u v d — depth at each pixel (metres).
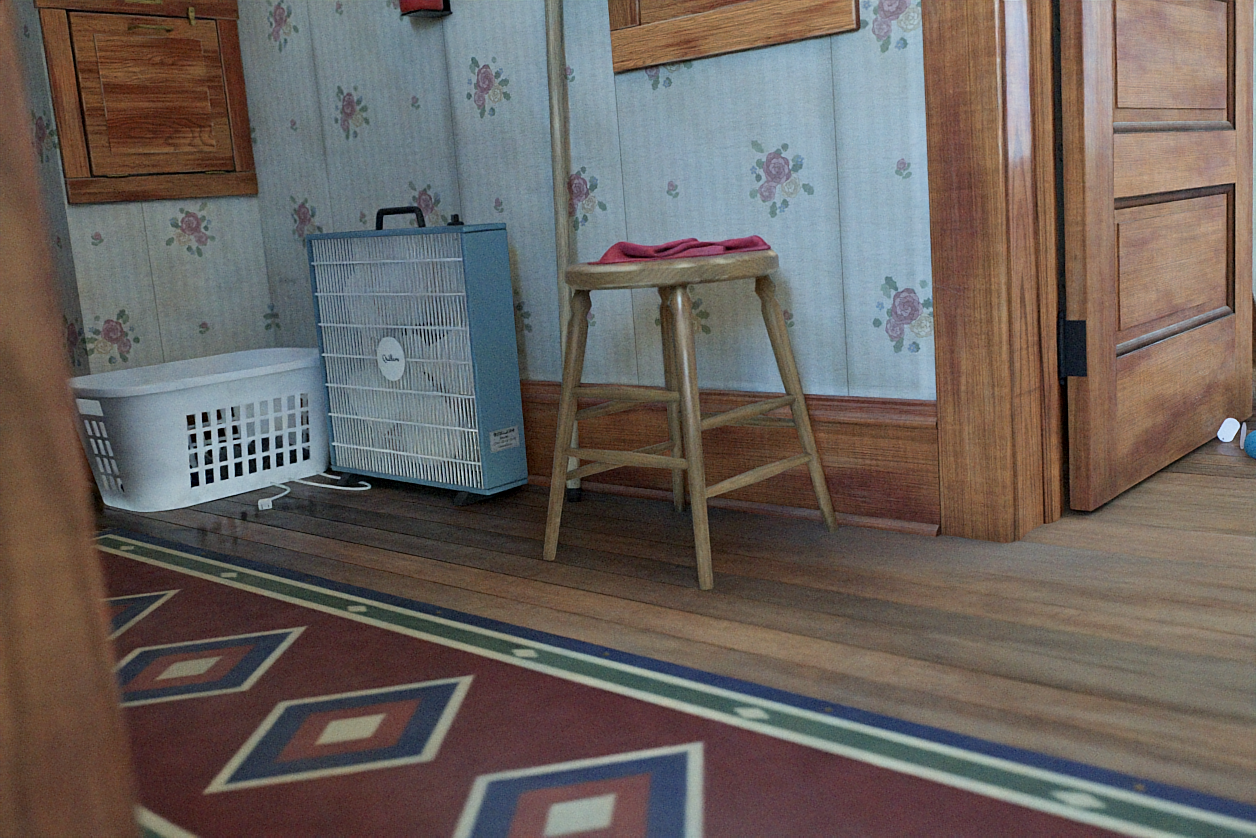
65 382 0.628
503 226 2.336
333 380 2.666
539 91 2.356
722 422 1.800
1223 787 1.082
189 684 1.524
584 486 2.419
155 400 2.472
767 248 1.881
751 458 2.146
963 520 1.891
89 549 0.642
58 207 2.738
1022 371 1.835
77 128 2.709
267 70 2.940
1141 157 2.030
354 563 2.033
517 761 1.235
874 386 1.978
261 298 3.085
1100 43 1.878
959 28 1.757
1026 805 1.068
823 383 2.042
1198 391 2.306
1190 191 2.225
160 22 2.832
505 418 2.373
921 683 1.360
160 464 2.515
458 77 2.500
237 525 2.369
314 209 2.912
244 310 3.052
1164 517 1.920
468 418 2.352
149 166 2.831
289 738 1.336
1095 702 1.275
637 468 2.333
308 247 2.601
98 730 0.650
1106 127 1.913
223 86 2.957
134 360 2.850
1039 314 1.865
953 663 1.409
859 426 1.987
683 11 2.083
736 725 1.277
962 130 1.781
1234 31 2.358
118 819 0.661
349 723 1.363
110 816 0.658
